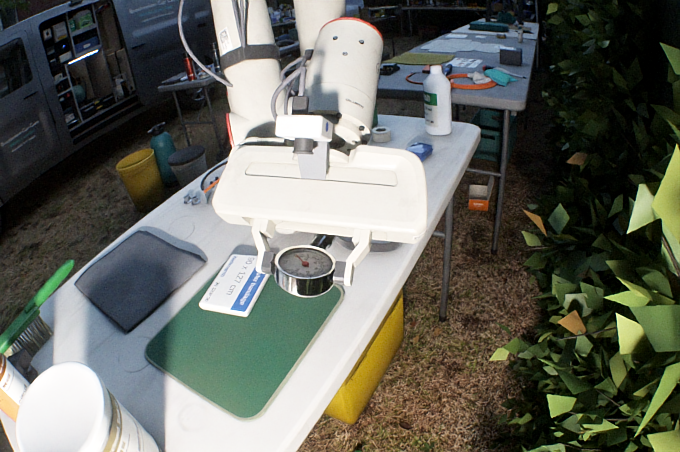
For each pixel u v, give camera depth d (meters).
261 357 0.441
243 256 0.591
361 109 0.345
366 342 0.474
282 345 0.454
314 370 0.422
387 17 4.451
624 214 0.410
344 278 0.310
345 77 0.345
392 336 1.172
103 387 0.268
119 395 0.401
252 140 0.375
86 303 0.563
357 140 0.359
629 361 0.174
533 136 2.562
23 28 2.177
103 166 3.422
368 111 0.354
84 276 0.611
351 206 0.320
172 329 0.494
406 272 0.561
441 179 0.738
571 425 0.230
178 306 0.538
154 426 0.364
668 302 0.118
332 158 0.331
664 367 0.153
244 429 0.362
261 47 0.423
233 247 0.646
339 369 0.421
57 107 2.771
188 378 0.421
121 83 3.569
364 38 0.368
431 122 0.903
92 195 2.892
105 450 0.231
